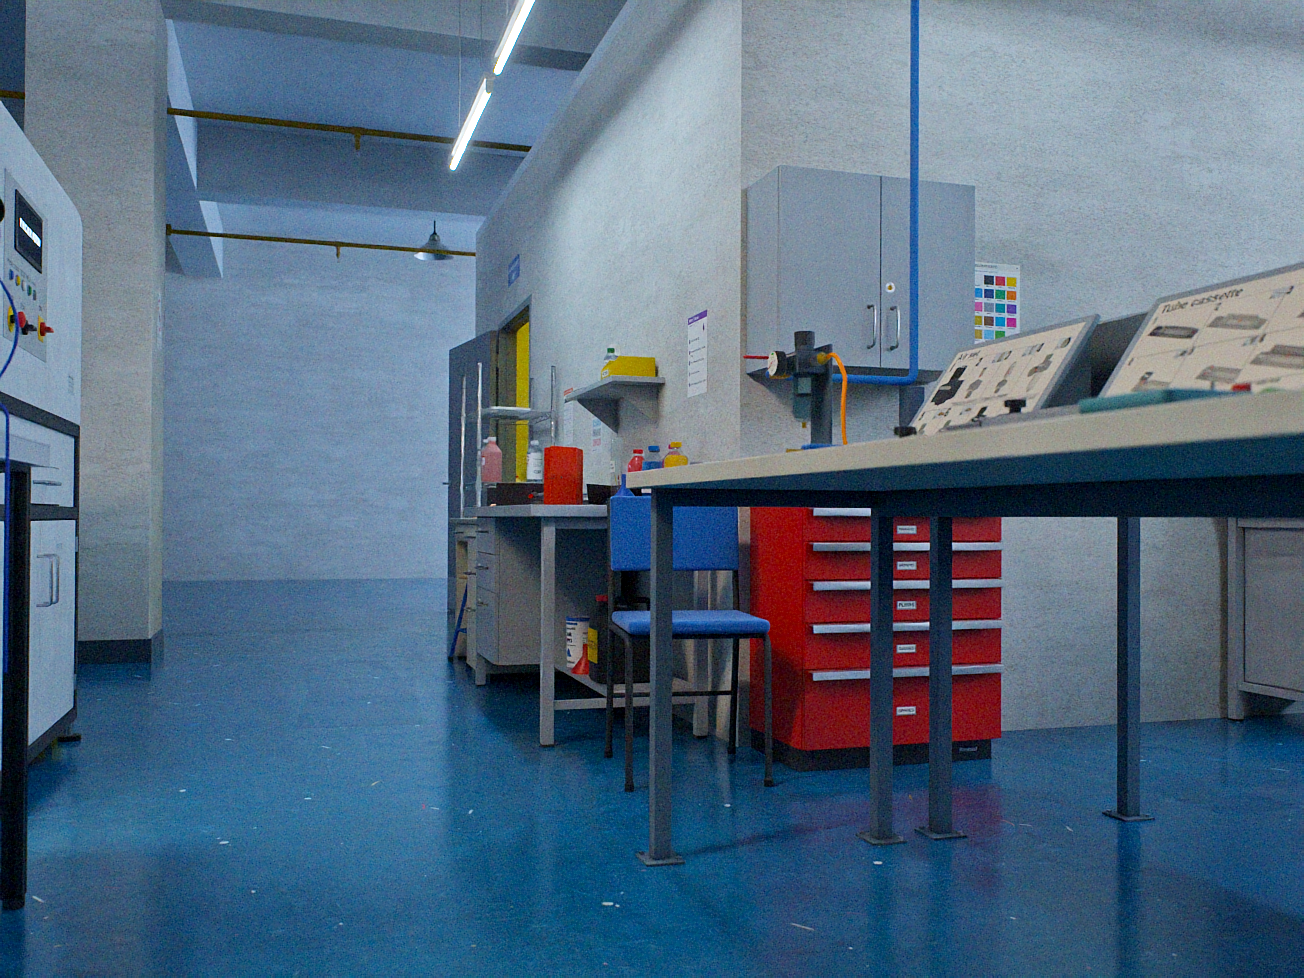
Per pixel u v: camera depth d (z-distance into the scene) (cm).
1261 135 448.8
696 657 393.4
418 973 190.0
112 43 587.1
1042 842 268.9
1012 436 119.2
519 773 338.3
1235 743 389.4
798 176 356.7
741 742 379.2
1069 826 283.1
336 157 1011.6
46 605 325.7
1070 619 419.5
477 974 189.7
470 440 862.6
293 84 885.9
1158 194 433.3
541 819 287.0
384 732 401.2
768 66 384.3
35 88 576.1
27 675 222.7
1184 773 342.9
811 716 338.3
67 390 365.2
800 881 239.1
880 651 268.9
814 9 389.7
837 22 392.4
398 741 385.3
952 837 271.6
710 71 409.6
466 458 871.7
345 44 810.2
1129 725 290.5
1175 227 435.6
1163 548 432.6
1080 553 421.1
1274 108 450.9
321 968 191.9
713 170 405.8
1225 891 234.1
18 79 878.6
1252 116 447.5
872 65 396.4
